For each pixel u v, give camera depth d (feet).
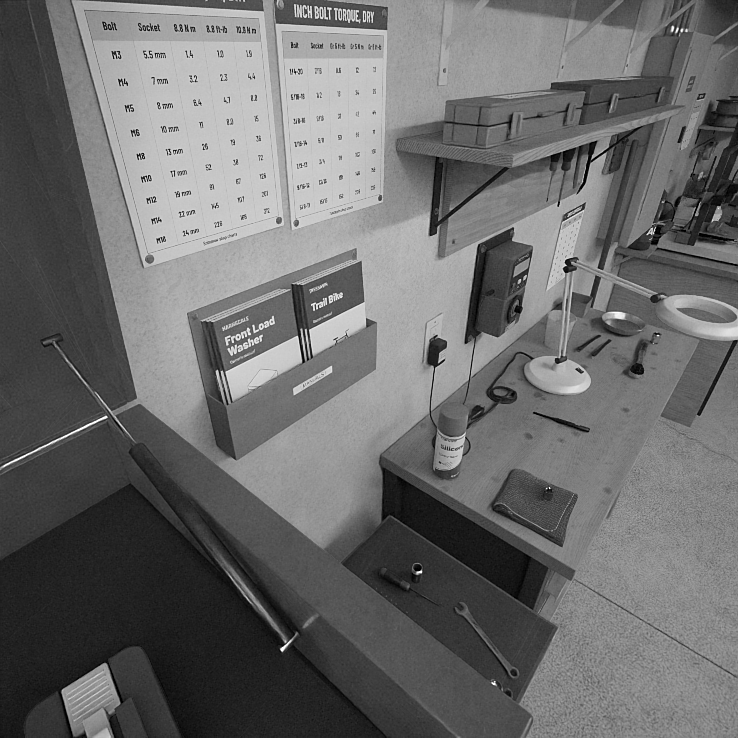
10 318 1.472
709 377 8.231
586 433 4.176
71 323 1.631
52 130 1.167
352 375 2.907
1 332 1.473
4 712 1.188
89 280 1.447
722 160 7.061
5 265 1.387
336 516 3.772
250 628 1.370
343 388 2.884
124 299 1.826
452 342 4.243
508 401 4.514
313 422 3.070
